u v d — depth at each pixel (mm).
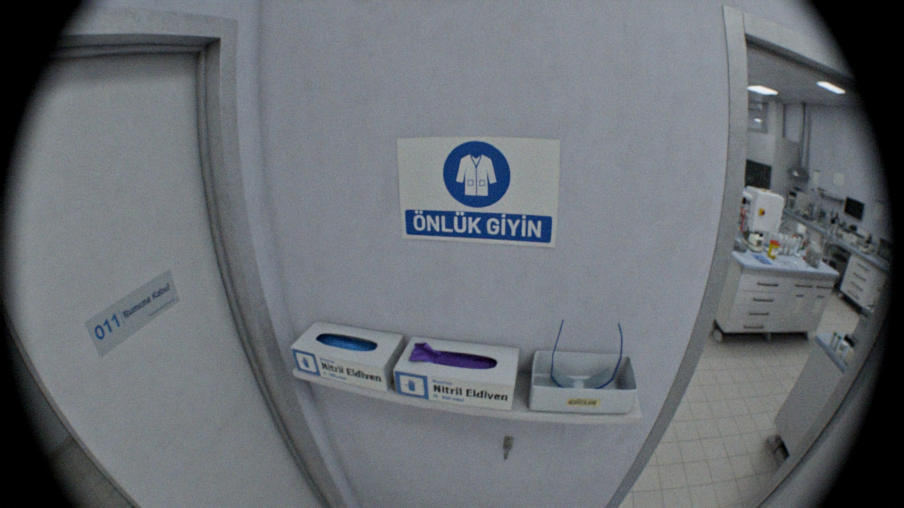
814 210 4016
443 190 664
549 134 578
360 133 660
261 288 773
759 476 1254
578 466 868
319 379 765
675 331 647
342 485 1155
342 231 754
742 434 1627
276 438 907
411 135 639
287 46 616
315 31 592
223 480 654
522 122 582
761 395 1894
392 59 588
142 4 298
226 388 725
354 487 1219
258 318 764
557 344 730
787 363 2117
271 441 881
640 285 634
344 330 828
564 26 491
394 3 539
